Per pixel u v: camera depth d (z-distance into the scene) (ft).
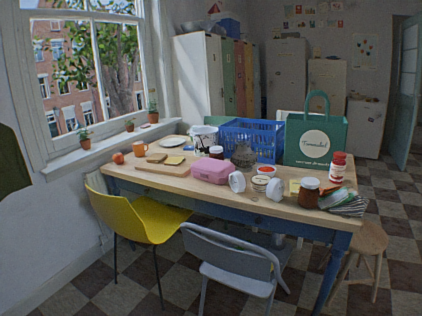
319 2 9.759
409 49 7.474
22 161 3.509
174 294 4.380
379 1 8.249
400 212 5.937
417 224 5.273
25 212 3.718
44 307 3.836
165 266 5.146
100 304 4.085
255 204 3.035
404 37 7.968
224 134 4.763
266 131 4.019
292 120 3.732
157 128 6.398
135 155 5.085
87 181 4.860
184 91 7.122
